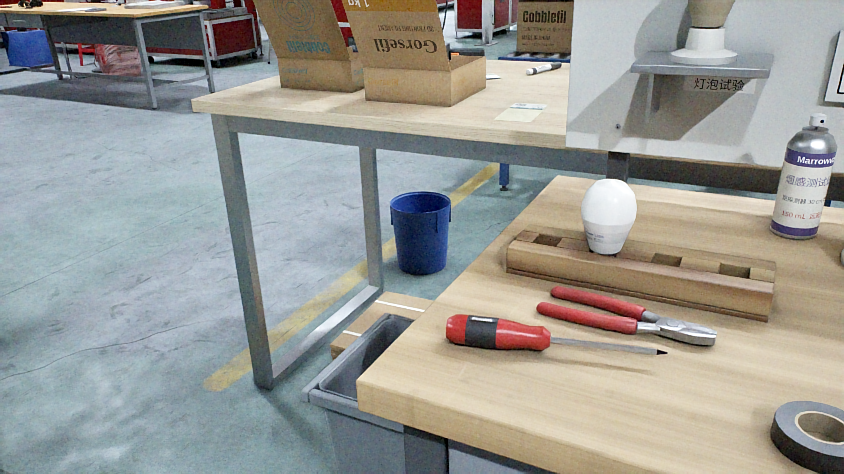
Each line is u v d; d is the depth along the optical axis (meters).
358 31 1.424
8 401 1.957
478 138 1.286
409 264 2.601
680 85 0.947
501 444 0.556
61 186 3.757
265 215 3.249
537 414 0.557
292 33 1.586
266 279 2.617
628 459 0.506
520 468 0.602
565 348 0.645
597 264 0.737
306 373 2.028
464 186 3.542
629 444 0.521
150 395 1.956
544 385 0.593
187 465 1.685
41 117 5.372
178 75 7.022
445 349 0.650
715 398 0.569
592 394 0.579
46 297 2.542
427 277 2.586
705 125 0.952
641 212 0.957
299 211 3.284
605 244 0.744
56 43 8.737
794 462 0.499
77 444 1.774
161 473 1.663
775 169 1.068
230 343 2.198
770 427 0.535
